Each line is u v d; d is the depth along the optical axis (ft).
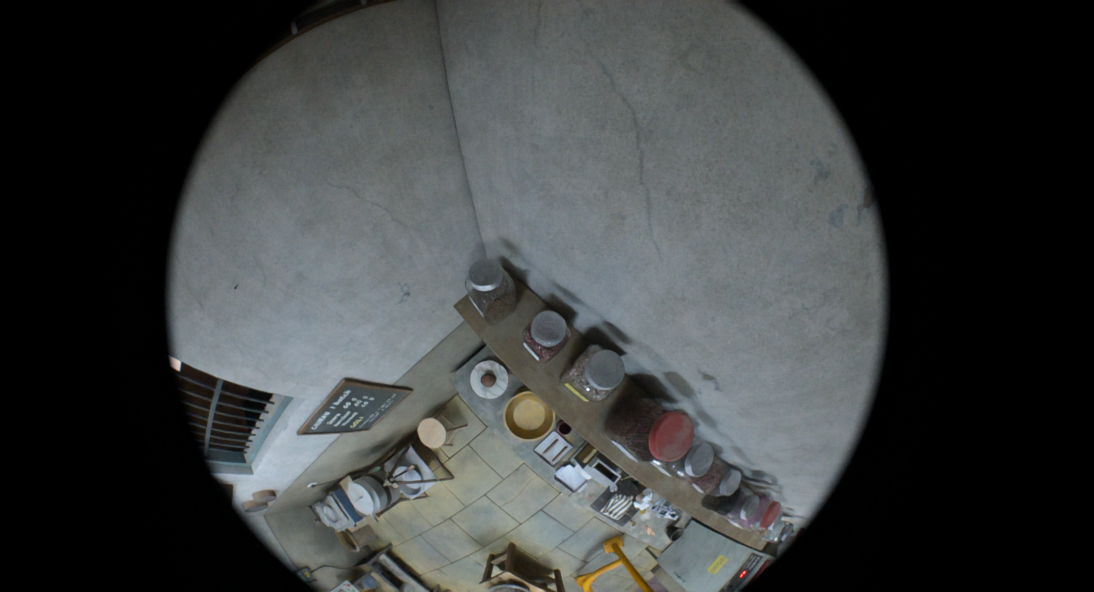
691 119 0.360
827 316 0.206
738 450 0.964
